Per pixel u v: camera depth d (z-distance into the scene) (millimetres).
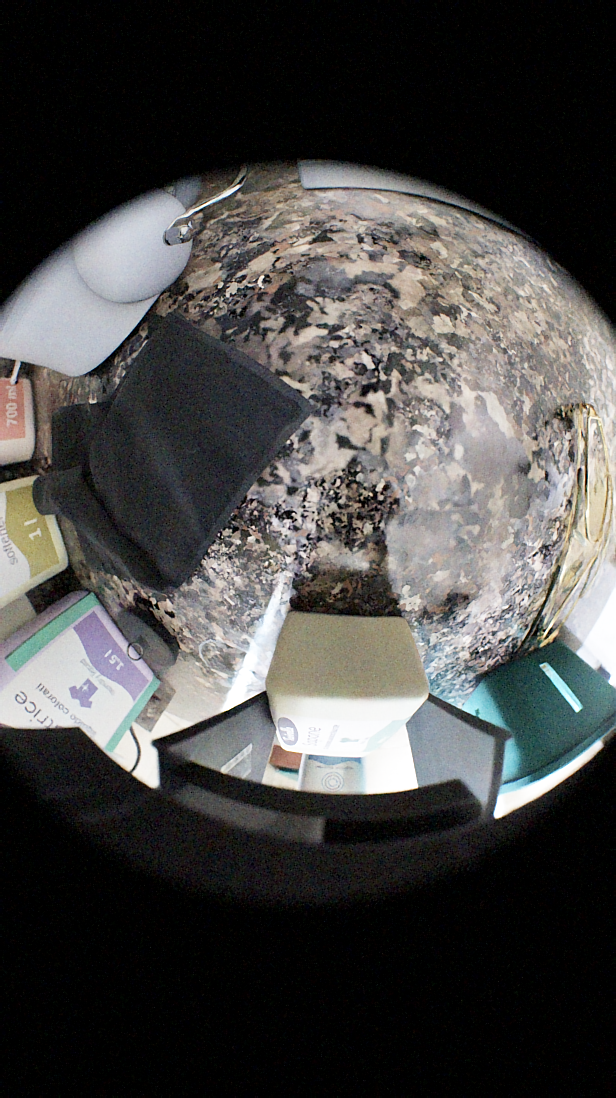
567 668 52
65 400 66
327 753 79
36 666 55
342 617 82
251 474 70
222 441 65
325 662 61
